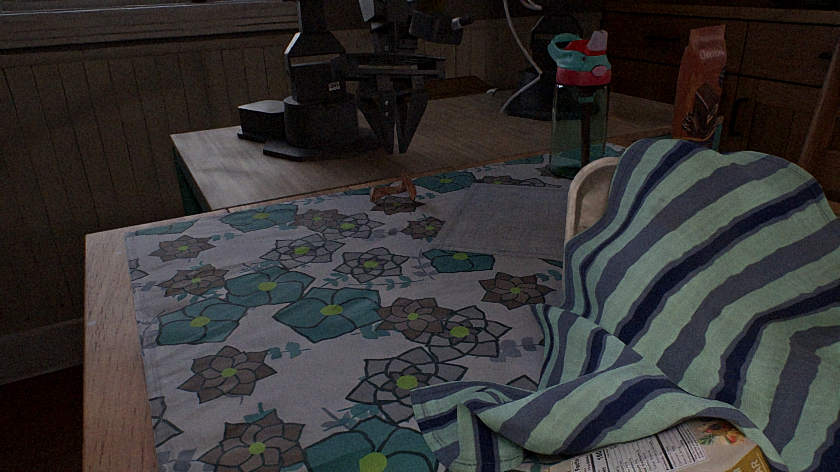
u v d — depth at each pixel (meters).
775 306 0.327
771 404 0.296
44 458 1.427
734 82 1.782
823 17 1.517
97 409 0.410
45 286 1.677
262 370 0.443
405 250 0.624
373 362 0.448
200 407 0.407
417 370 0.437
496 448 0.347
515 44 2.079
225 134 1.173
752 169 0.364
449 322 0.495
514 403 0.316
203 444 0.375
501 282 0.555
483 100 1.397
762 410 0.292
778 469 0.244
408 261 0.600
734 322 0.319
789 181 0.359
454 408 0.392
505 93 1.466
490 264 0.589
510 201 0.739
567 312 0.352
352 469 0.352
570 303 0.404
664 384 0.270
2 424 1.541
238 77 1.712
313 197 0.780
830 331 0.347
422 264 0.593
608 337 0.316
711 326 0.323
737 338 0.316
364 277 0.572
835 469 0.256
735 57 1.763
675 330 0.312
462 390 0.406
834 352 0.351
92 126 1.591
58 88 1.527
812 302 0.332
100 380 0.440
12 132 1.516
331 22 1.773
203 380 0.434
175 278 0.581
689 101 0.658
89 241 0.673
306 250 0.631
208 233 0.682
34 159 1.558
